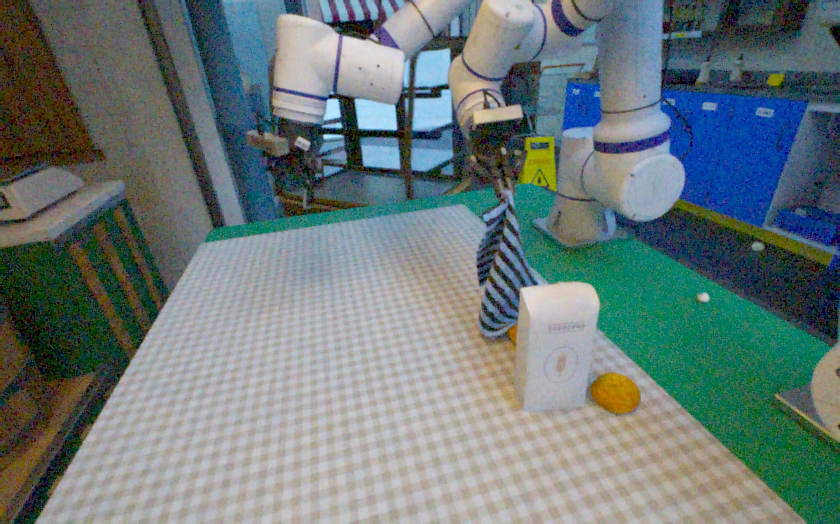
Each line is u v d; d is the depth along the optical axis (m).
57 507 0.546
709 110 2.719
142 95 1.967
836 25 2.134
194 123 2.079
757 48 2.784
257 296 1.009
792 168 2.363
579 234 1.135
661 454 0.559
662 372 0.696
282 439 0.621
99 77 1.891
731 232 2.733
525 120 7.112
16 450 0.902
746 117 2.495
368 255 1.178
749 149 2.512
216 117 2.131
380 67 0.719
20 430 0.902
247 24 5.561
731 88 2.552
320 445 0.607
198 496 0.547
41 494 0.822
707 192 2.834
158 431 0.650
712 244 2.596
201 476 0.573
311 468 0.574
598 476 0.536
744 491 0.507
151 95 1.977
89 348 1.129
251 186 2.255
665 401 0.639
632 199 0.891
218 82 2.000
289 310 0.943
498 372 0.720
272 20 5.696
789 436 0.572
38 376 0.982
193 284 1.087
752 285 2.151
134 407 0.700
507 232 0.731
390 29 0.819
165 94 1.990
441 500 0.521
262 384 0.731
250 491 0.549
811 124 2.248
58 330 1.084
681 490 0.513
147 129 2.036
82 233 1.123
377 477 0.555
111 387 1.118
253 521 0.512
